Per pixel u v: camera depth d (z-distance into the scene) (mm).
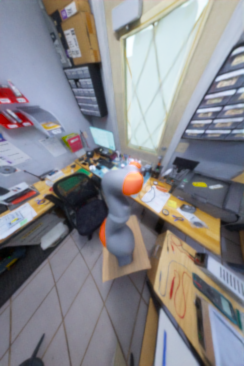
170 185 1078
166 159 1229
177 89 821
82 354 1024
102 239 538
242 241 1263
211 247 715
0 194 1121
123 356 991
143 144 1338
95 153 1826
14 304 1259
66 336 1079
